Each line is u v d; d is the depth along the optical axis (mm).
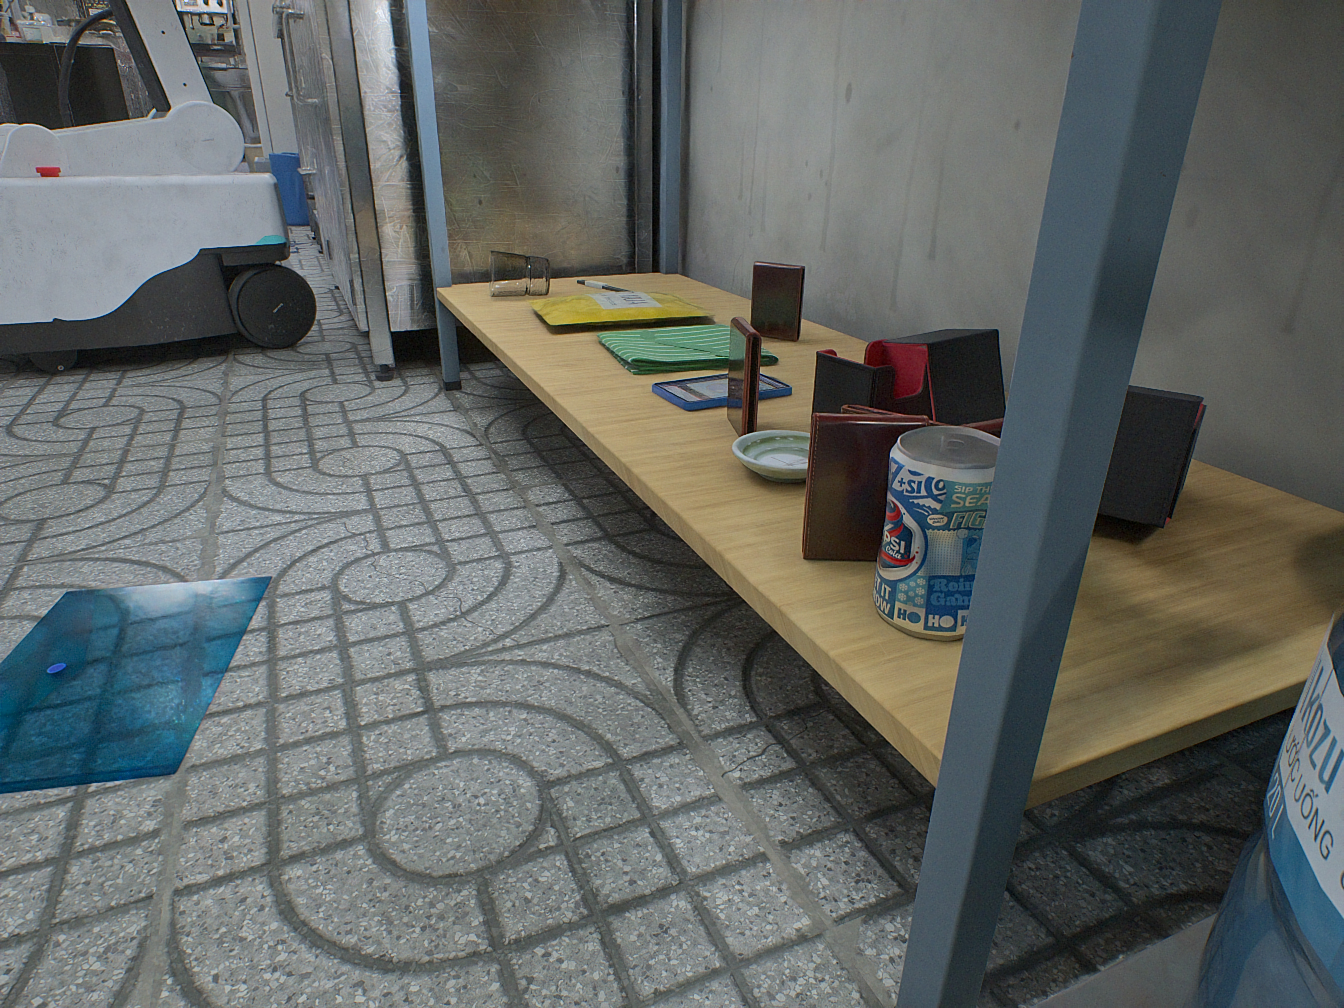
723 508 671
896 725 436
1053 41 881
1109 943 541
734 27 1450
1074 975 520
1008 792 387
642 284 1632
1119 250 285
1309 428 714
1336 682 236
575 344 1174
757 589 557
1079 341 296
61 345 1673
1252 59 709
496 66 1576
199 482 1220
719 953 532
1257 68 707
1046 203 299
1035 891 578
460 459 1316
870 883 582
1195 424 637
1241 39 715
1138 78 261
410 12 1387
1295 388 719
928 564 486
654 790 662
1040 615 345
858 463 558
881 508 571
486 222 1676
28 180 1607
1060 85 882
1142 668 476
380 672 801
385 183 1576
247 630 865
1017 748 376
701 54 1570
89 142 1708
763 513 663
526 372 1041
